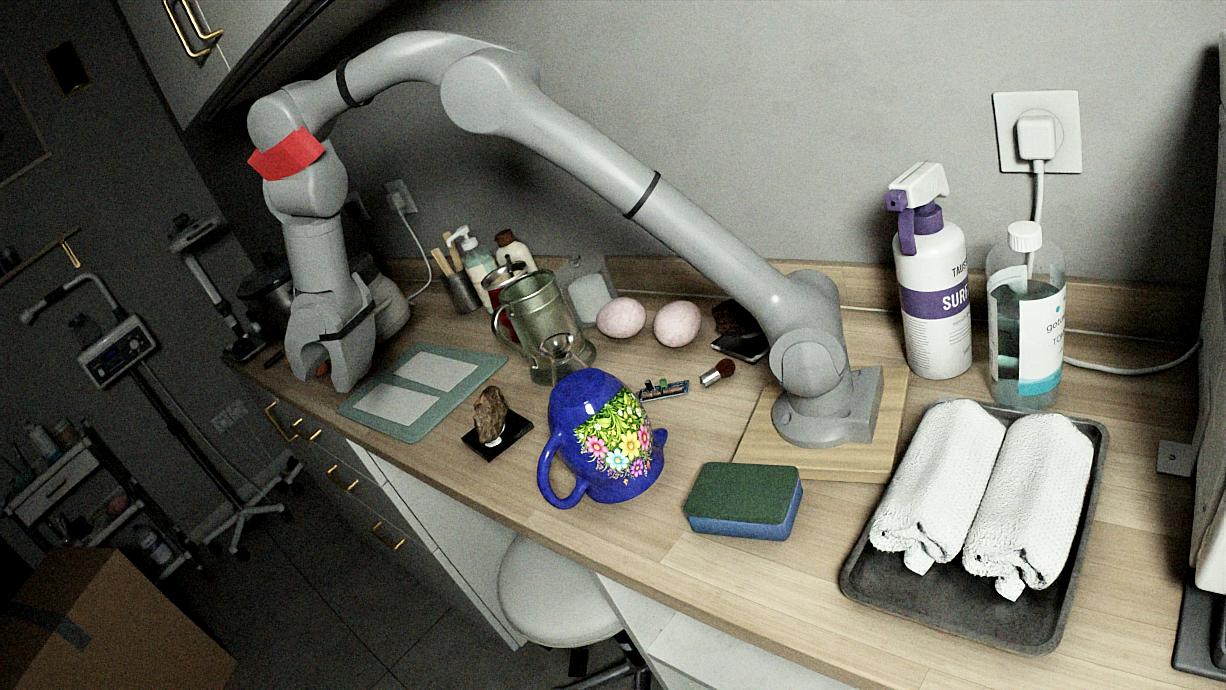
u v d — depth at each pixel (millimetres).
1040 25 447
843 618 446
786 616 468
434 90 1067
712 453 657
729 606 496
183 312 2518
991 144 551
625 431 607
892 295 725
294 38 832
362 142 1348
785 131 702
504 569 1170
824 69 620
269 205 592
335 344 664
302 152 547
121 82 2135
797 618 463
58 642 1328
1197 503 344
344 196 623
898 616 412
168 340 2484
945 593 422
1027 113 499
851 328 743
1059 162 505
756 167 762
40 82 1882
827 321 518
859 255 743
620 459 612
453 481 784
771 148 730
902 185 505
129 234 2291
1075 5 414
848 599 458
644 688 1274
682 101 767
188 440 2344
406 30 1006
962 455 453
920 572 442
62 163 2026
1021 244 459
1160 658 307
